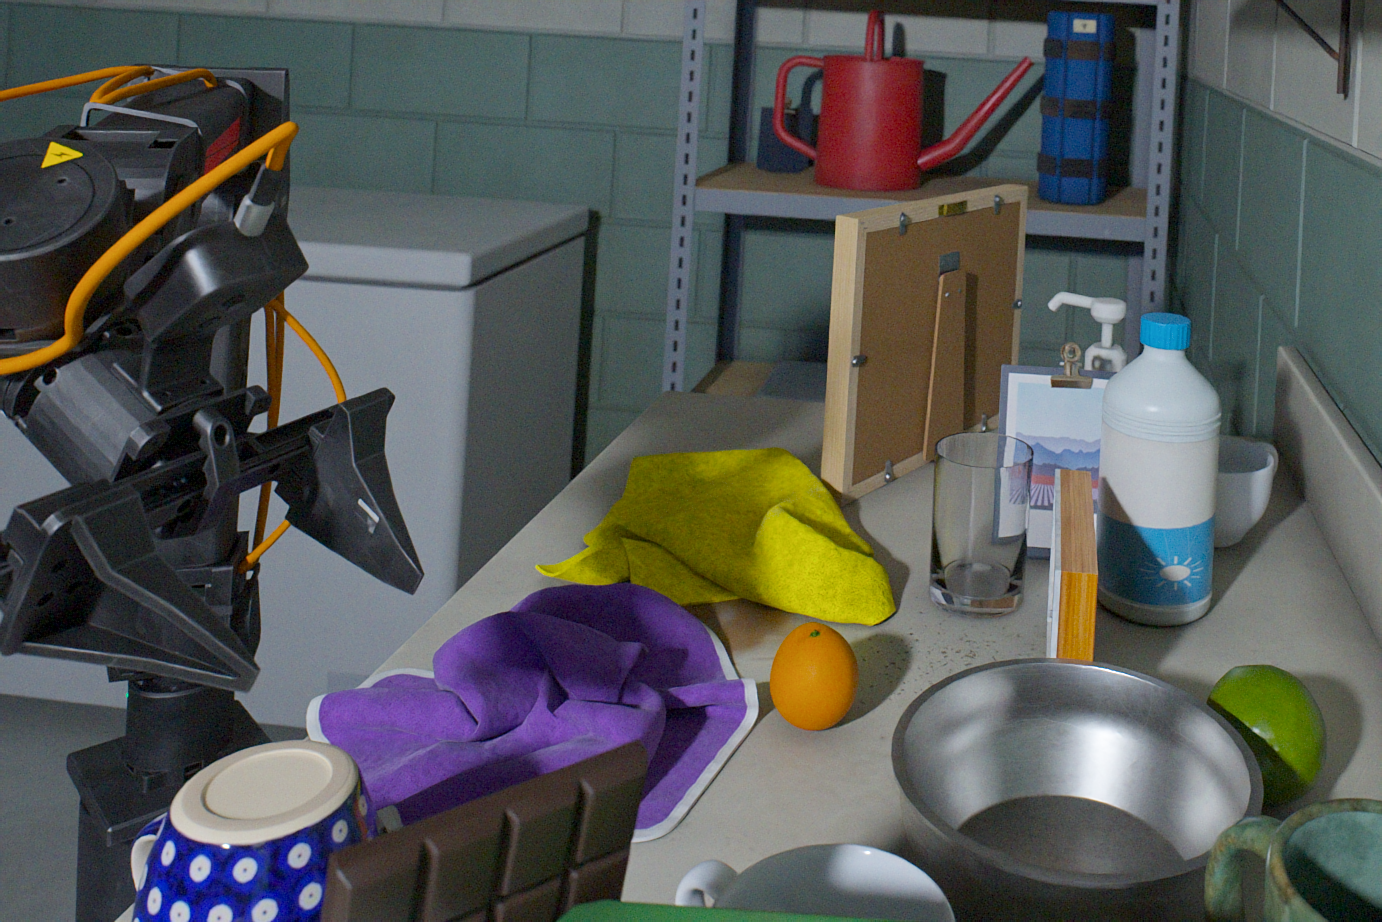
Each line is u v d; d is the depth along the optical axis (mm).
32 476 2138
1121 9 2635
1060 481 801
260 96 796
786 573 820
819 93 2681
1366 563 856
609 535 891
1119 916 499
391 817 567
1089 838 605
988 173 2652
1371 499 852
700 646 752
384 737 656
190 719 798
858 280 996
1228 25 1841
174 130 610
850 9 2678
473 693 654
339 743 650
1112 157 2637
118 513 434
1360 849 467
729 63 2696
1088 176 2323
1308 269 1189
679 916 367
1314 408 1040
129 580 429
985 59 2659
